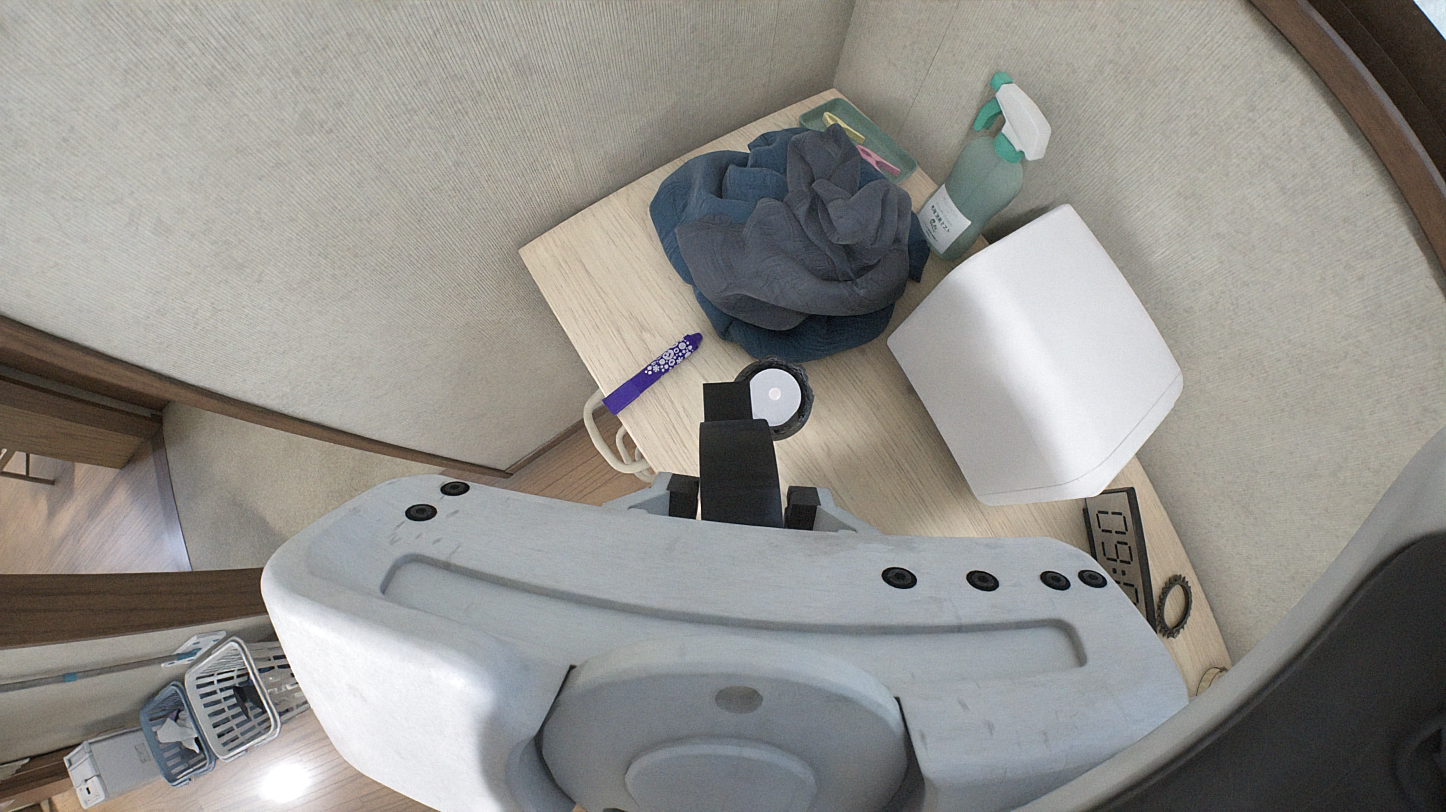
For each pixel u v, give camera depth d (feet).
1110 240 1.229
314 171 0.918
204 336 0.980
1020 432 1.053
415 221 1.309
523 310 2.157
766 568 0.324
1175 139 0.837
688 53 1.396
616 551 0.330
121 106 0.426
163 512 3.808
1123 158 1.025
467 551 0.302
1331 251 0.547
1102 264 1.040
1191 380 1.143
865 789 0.192
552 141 1.410
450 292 1.708
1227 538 1.160
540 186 1.557
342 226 1.118
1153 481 1.477
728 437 0.541
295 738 3.204
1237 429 1.014
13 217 0.332
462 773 0.182
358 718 0.185
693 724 0.187
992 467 1.234
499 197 1.474
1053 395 0.950
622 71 1.318
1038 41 1.037
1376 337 0.486
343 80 0.788
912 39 1.449
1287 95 0.493
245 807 2.799
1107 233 1.226
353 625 0.175
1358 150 0.390
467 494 0.379
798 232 1.389
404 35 0.802
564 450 4.184
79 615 1.202
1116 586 0.278
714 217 1.454
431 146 1.124
